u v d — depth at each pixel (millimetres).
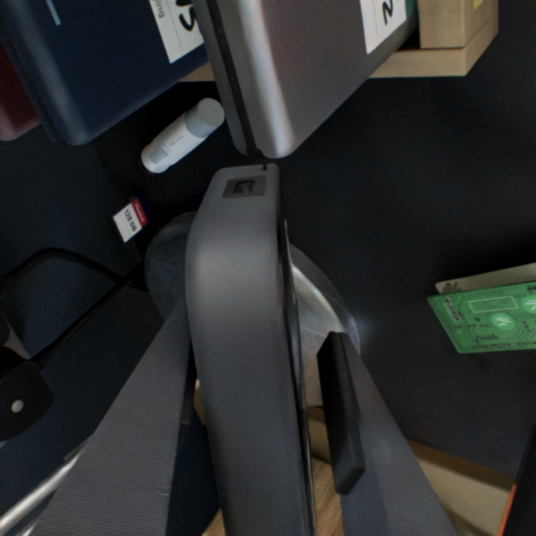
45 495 317
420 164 270
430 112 251
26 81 178
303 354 381
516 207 258
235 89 138
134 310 529
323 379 106
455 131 251
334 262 341
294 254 346
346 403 95
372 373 388
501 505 423
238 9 125
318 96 150
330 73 154
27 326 436
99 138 384
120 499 62
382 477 81
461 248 287
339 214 315
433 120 253
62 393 477
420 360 355
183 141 304
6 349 363
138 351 544
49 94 177
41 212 428
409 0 188
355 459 85
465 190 266
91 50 182
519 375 320
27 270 357
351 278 342
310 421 492
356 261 331
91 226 470
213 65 138
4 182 399
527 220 259
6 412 347
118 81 193
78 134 185
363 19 164
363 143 279
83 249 467
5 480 446
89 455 66
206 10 129
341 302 355
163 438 72
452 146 256
